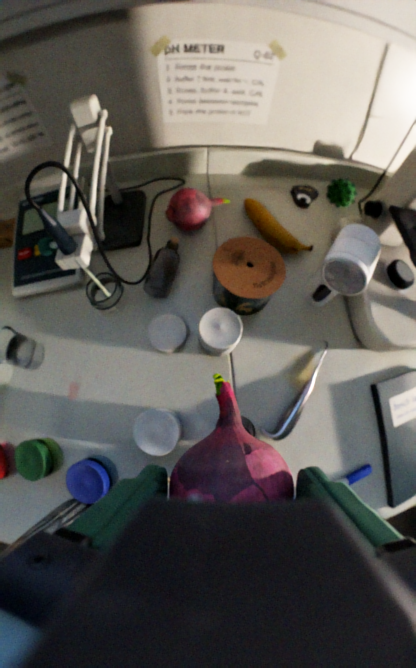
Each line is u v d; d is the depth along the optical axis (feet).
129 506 0.216
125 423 0.908
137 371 0.982
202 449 0.359
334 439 0.897
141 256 1.173
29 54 0.535
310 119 1.068
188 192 1.019
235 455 0.329
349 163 1.289
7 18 0.339
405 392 0.918
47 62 0.598
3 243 1.162
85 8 0.395
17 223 1.015
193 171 1.382
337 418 0.928
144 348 1.016
